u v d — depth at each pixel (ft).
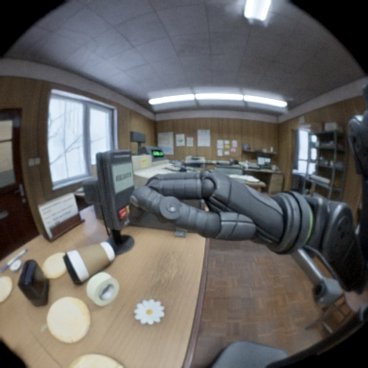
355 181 2.752
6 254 1.918
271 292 2.878
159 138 15.757
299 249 0.273
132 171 0.944
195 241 1.124
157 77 6.431
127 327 0.417
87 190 0.804
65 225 1.148
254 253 4.790
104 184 0.752
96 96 5.999
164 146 15.949
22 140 2.571
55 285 0.533
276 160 13.126
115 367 0.192
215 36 2.655
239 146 13.874
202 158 14.586
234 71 5.235
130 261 0.887
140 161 1.387
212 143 14.541
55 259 0.729
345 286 0.219
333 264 0.249
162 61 4.727
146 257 0.938
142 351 0.307
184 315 0.505
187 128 14.626
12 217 2.489
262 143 13.011
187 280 0.732
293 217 0.276
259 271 3.835
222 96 8.817
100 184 0.757
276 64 3.358
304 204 0.276
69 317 0.354
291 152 9.969
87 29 1.329
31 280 0.345
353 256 0.209
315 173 6.571
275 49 2.326
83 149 6.575
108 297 0.531
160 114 14.688
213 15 1.474
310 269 0.218
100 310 0.478
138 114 11.315
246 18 1.224
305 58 1.824
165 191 0.297
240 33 2.139
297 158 11.832
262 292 2.984
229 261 4.581
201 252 0.983
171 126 14.956
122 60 4.093
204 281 0.718
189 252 0.991
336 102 2.694
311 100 5.014
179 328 0.434
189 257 0.936
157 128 15.400
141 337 0.377
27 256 0.667
